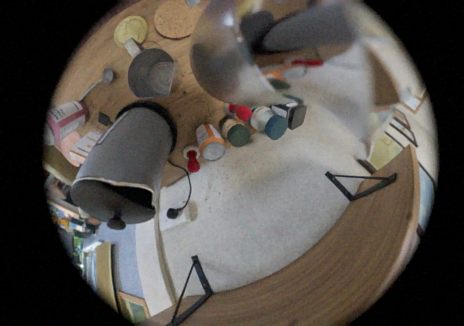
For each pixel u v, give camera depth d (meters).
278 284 0.079
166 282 0.104
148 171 0.090
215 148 0.204
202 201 0.282
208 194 0.293
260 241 0.180
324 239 0.125
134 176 0.066
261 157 0.333
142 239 0.192
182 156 0.295
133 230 0.233
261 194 0.255
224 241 0.195
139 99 0.131
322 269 0.059
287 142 0.345
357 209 0.107
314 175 0.241
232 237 0.199
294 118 0.263
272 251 0.157
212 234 0.212
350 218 0.108
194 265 0.154
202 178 0.339
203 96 0.210
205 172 0.353
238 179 0.303
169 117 0.184
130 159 0.071
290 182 0.253
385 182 0.063
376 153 0.177
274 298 0.051
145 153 0.095
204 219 0.243
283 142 0.350
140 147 0.090
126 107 0.111
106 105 0.083
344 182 0.193
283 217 0.202
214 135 0.202
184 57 0.126
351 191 0.170
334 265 0.050
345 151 0.246
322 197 0.197
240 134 0.229
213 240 0.200
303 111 0.262
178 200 0.301
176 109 0.197
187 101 0.199
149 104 0.140
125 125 0.082
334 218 0.154
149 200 0.123
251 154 0.352
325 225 0.154
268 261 0.144
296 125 0.294
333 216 0.158
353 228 0.079
